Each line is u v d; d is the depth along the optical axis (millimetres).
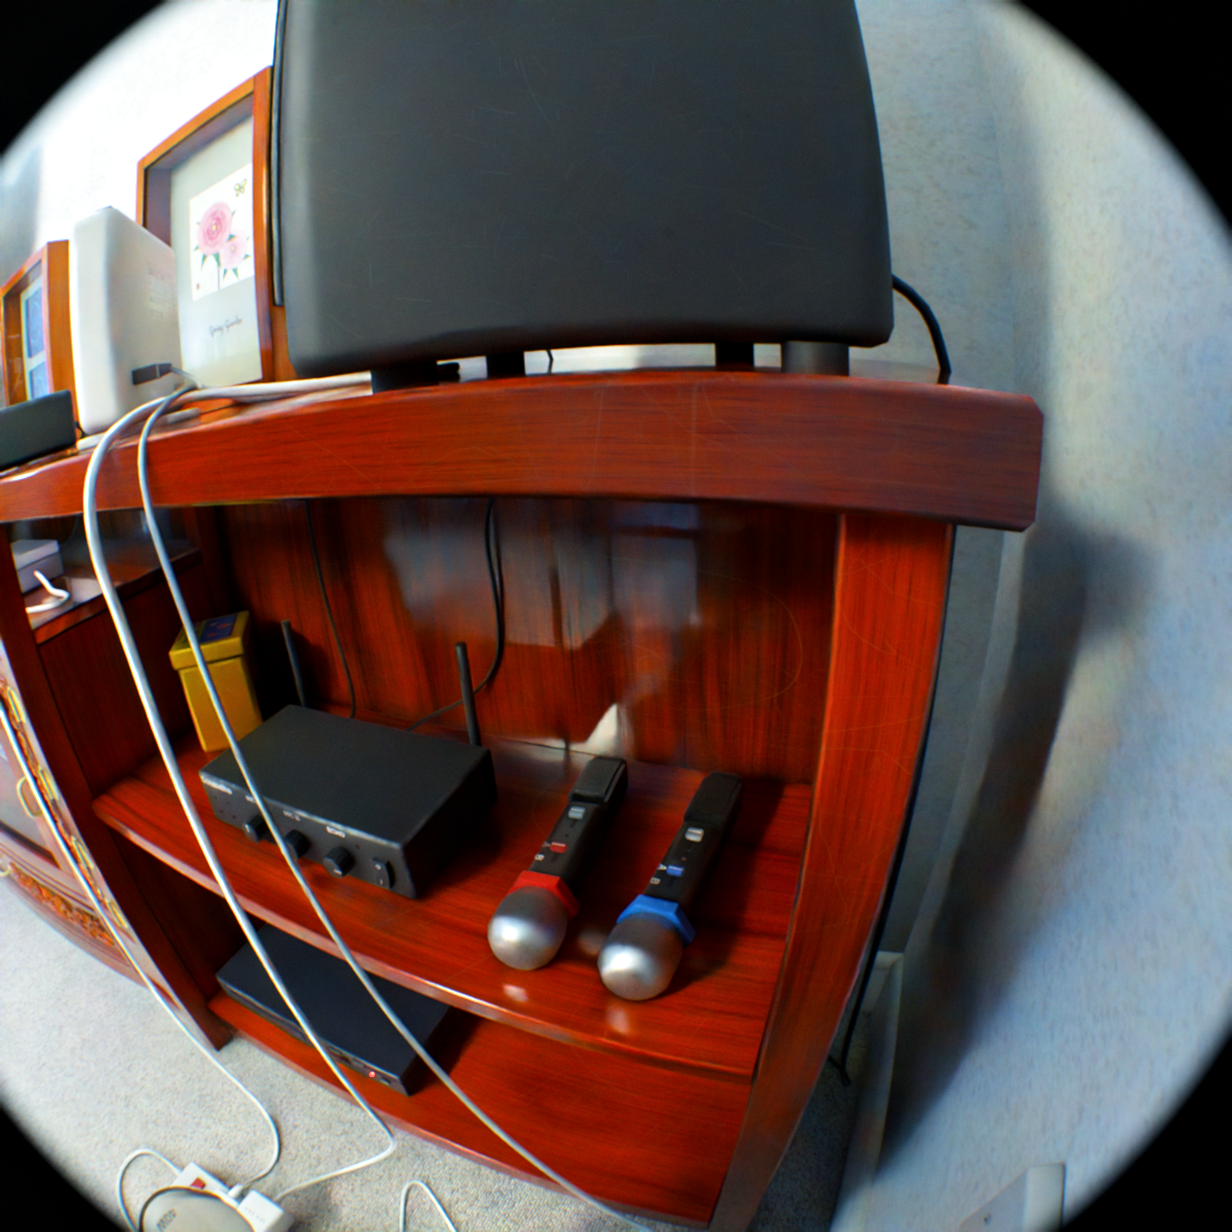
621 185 197
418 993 727
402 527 641
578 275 209
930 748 633
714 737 604
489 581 628
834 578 214
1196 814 157
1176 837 169
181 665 632
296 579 727
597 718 643
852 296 217
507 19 165
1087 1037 191
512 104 181
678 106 185
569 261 207
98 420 338
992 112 370
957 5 327
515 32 168
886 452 152
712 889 481
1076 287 286
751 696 574
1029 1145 198
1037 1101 213
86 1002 757
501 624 642
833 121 188
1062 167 257
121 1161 509
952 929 517
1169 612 201
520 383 182
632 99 183
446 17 162
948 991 466
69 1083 599
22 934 857
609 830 555
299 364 216
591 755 661
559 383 178
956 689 600
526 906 415
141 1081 649
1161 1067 124
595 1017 381
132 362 353
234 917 796
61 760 546
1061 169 260
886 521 197
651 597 574
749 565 531
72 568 729
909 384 145
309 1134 633
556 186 196
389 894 490
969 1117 297
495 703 683
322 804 502
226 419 230
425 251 201
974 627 571
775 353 548
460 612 654
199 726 663
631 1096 634
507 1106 625
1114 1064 158
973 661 583
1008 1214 154
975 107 376
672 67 178
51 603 566
